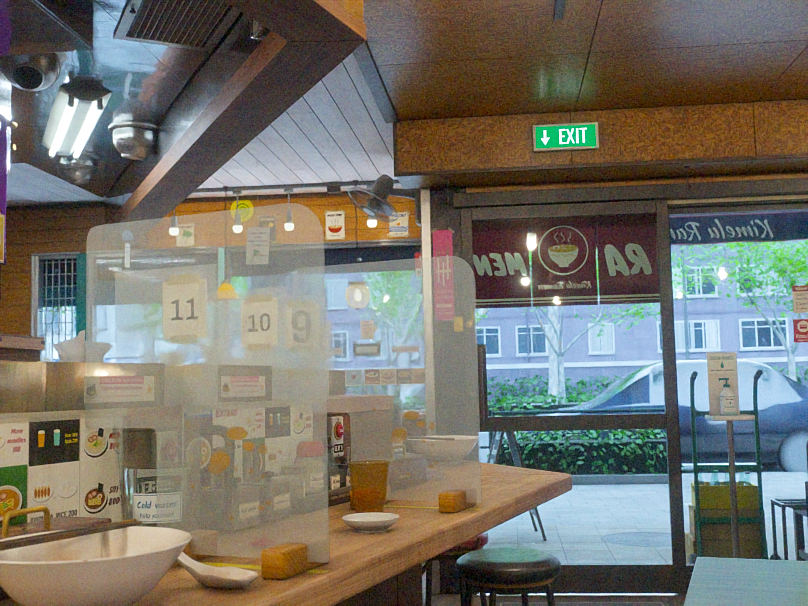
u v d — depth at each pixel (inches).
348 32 108.00
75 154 197.26
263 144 206.58
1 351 140.57
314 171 233.73
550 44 149.23
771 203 196.12
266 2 99.04
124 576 34.34
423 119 189.90
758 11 137.70
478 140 188.25
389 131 198.37
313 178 241.59
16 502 46.44
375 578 47.97
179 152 165.38
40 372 49.19
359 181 246.06
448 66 158.48
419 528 56.99
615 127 185.52
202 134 149.96
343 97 174.19
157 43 141.25
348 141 205.73
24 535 39.23
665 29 143.96
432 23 139.37
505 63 157.65
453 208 201.56
